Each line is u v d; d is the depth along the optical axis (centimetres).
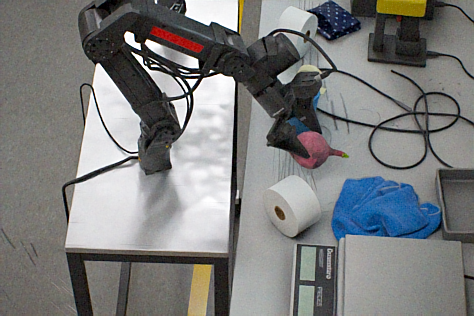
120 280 273.8
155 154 196.4
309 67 219.2
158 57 178.1
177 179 200.7
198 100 215.5
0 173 326.3
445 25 237.9
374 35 226.5
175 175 201.4
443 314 174.7
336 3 240.2
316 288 183.0
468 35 235.6
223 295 198.6
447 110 218.8
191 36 179.4
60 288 296.5
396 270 181.1
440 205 198.1
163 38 178.3
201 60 184.1
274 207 193.5
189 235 191.4
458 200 201.4
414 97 221.4
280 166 207.6
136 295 295.2
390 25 237.5
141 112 189.2
